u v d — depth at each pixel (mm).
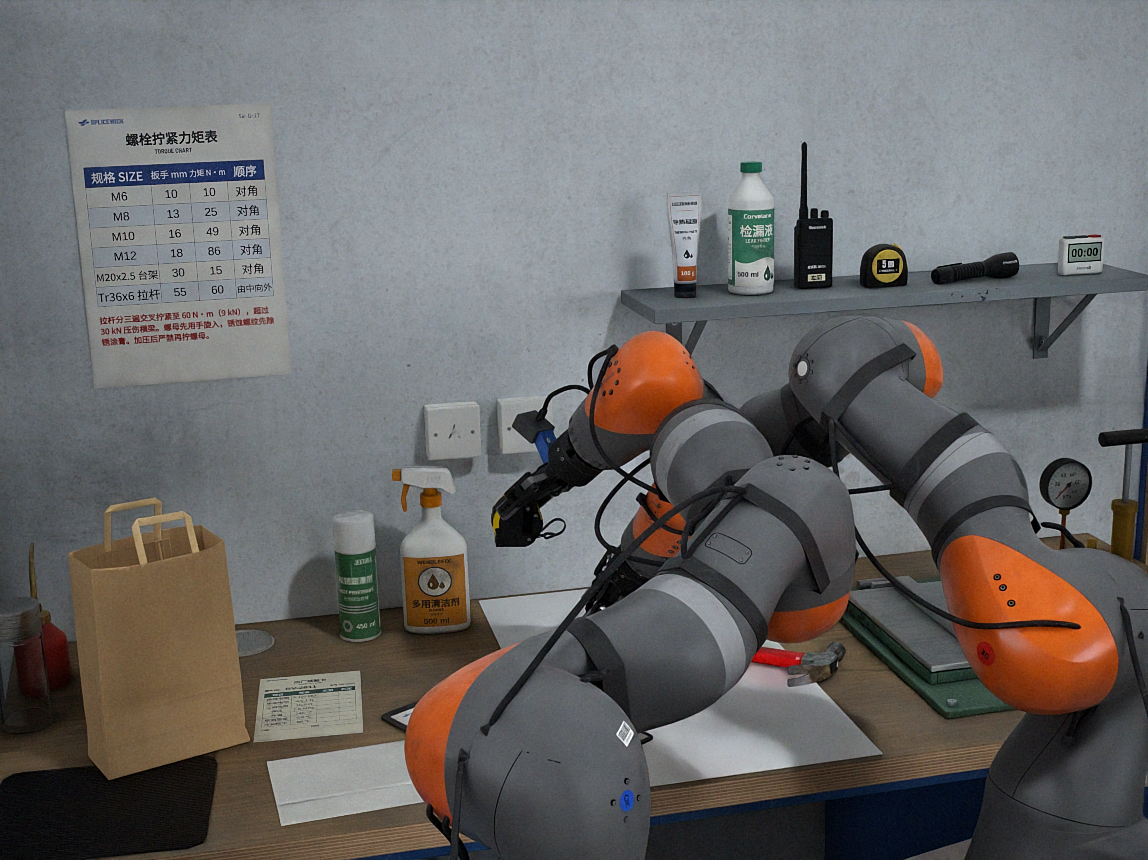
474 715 1307
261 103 2239
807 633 1609
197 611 1917
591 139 2368
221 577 1938
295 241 2302
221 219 2267
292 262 2308
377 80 2272
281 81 2240
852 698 2093
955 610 1617
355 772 1914
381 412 2397
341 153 2286
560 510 2508
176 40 2192
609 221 2407
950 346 2599
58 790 1883
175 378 2308
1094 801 1591
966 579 1605
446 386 2411
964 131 2509
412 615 2353
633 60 2353
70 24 2154
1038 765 1626
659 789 1854
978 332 2605
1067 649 1519
